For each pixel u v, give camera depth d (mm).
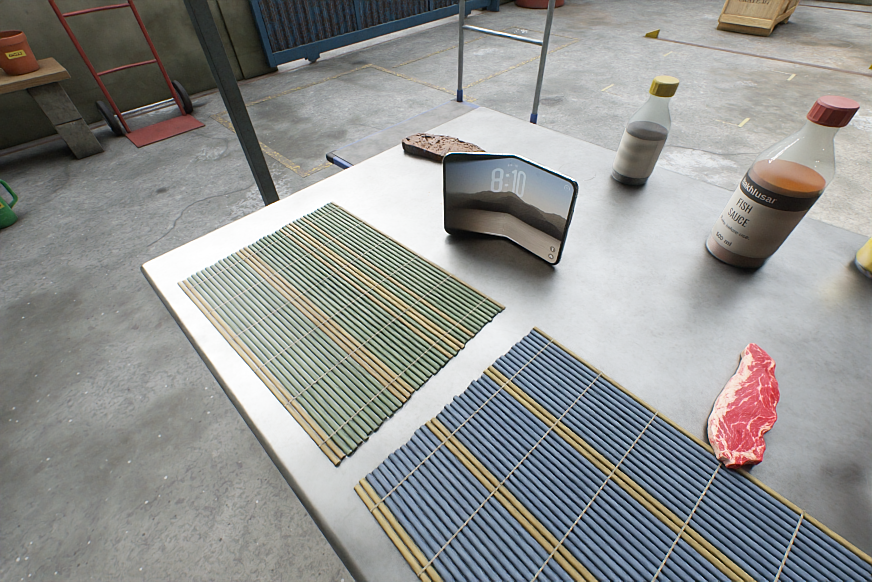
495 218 516
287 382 390
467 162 465
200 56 2915
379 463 335
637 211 571
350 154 1851
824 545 282
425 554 287
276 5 3025
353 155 1843
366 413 366
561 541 289
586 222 556
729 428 334
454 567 281
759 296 451
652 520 297
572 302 454
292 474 332
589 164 667
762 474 319
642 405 363
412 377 389
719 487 311
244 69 3142
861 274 470
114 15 2497
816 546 282
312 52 3357
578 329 427
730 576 272
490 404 366
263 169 1493
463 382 386
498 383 382
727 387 361
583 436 343
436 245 532
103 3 2438
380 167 682
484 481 320
